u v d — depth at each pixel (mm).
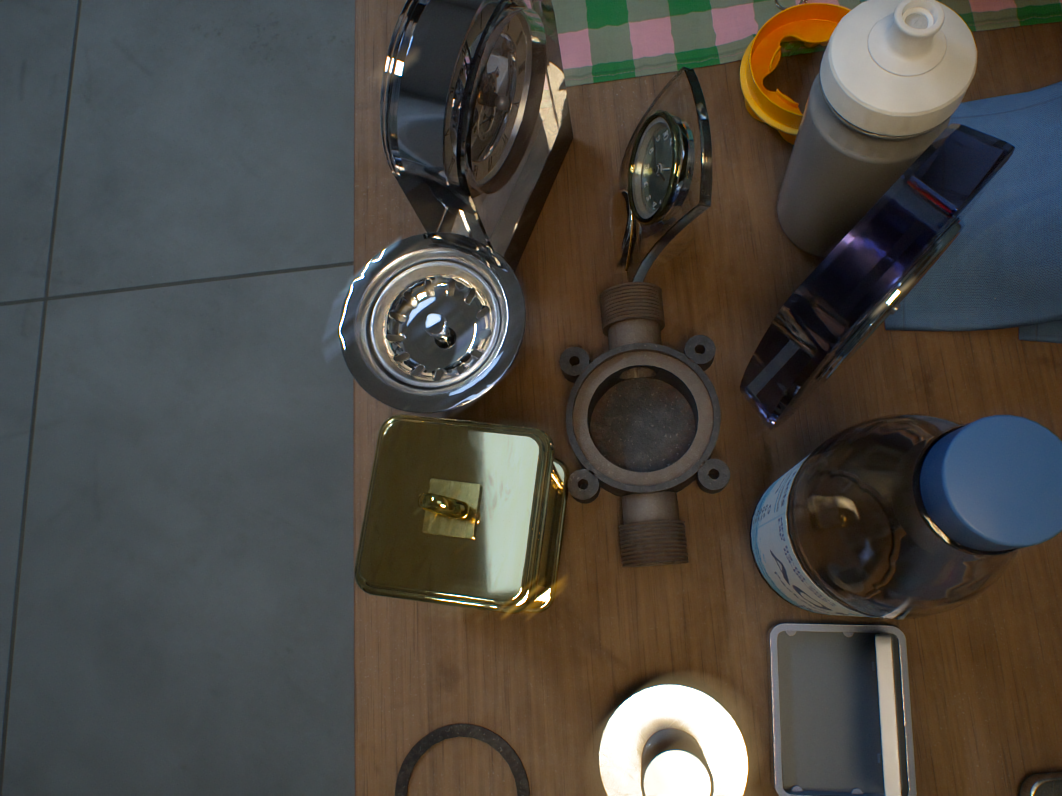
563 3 617
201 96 1697
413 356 495
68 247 1649
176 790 1357
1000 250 516
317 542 1430
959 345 517
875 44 378
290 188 1613
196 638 1416
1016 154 526
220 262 1593
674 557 468
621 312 506
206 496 1478
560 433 537
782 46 580
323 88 1661
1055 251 494
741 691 484
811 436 515
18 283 1644
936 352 517
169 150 1674
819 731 470
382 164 604
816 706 474
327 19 1703
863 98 380
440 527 392
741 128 573
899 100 375
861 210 464
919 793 458
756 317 538
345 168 1608
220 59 1714
